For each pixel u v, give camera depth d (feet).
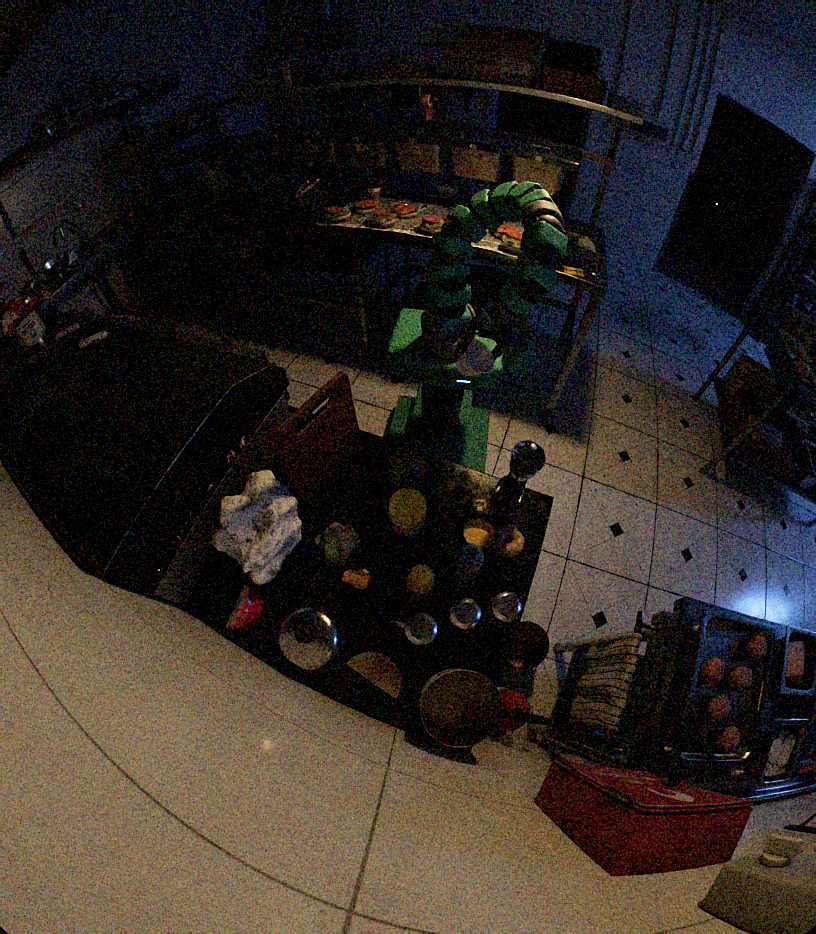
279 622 2.644
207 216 5.124
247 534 2.572
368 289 8.362
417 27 5.612
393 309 7.892
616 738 2.803
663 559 4.800
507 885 0.476
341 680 2.418
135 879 0.165
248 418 2.770
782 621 3.898
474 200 2.614
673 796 0.719
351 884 0.396
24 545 1.114
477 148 3.631
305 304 8.115
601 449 5.886
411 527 2.880
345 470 3.369
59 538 1.616
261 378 2.753
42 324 3.544
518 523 3.071
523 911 0.351
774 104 2.815
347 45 6.518
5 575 0.734
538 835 0.835
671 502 5.307
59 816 0.180
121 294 7.555
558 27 4.428
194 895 0.201
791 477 4.481
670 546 4.902
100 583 1.622
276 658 2.489
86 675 0.674
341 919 0.272
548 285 2.107
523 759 2.323
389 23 5.618
